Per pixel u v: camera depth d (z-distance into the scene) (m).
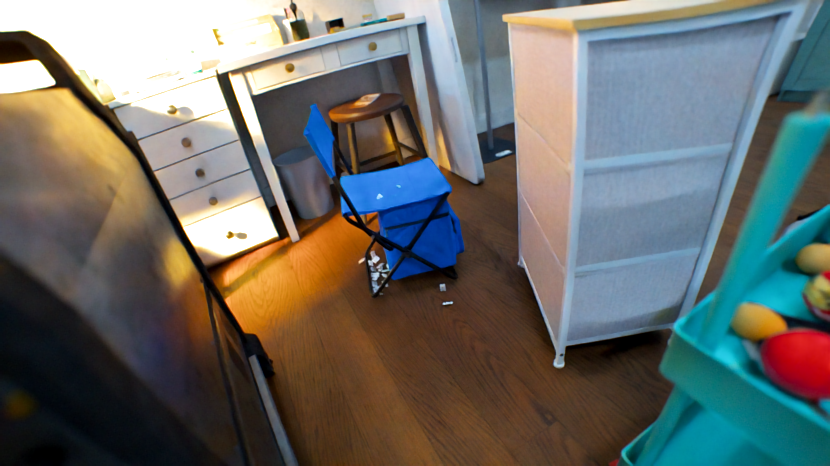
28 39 0.485
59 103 0.421
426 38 1.423
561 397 0.779
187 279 0.602
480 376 0.869
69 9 1.217
